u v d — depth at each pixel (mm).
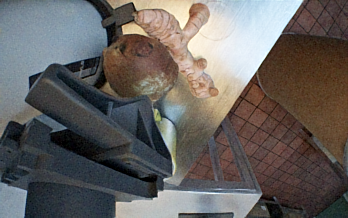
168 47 161
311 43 542
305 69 552
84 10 109
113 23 144
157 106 265
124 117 101
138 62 138
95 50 145
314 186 2099
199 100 264
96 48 145
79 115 52
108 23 142
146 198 97
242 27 190
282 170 1763
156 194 97
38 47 69
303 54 567
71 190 57
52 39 80
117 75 144
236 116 1283
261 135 1420
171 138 246
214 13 176
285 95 762
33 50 65
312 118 579
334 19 718
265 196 2085
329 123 469
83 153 117
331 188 2241
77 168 53
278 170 1755
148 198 98
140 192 90
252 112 1266
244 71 235
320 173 1902
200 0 163
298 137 1461
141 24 116
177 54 174
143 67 143
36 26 60
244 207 523
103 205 70
